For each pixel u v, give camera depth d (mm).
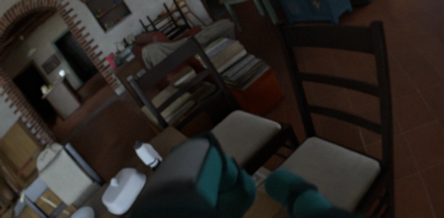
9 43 6160
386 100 648
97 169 2966
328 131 1656
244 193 145
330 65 2199
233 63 1947
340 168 847
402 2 2392
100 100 5579
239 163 1148
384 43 579
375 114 1535
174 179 67
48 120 8419
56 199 2110
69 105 6375
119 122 3770
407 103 1438
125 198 751
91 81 8758
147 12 4848
